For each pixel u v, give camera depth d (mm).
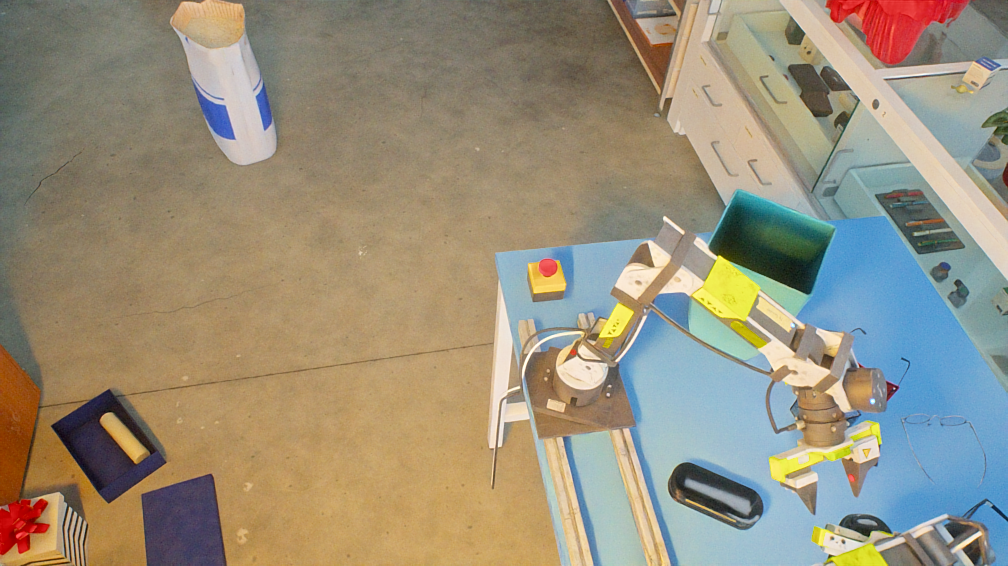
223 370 2458
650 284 1029
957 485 1341
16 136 3139
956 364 1514
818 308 1590
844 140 2261
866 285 1639
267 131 3032
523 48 3743
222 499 2179
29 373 2414
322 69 3547
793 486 1036
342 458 2280
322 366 2488
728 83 2836
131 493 2176
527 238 2908
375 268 2772
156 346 2505
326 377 2461
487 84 3536
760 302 1018
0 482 2008
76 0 3825
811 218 1366
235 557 2074
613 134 3344
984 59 2043
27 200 2906
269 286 2693
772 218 1410
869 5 2081
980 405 1453
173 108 3308
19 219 2840
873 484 1334
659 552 1209
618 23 3937
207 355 2493
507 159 3200
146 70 3475
